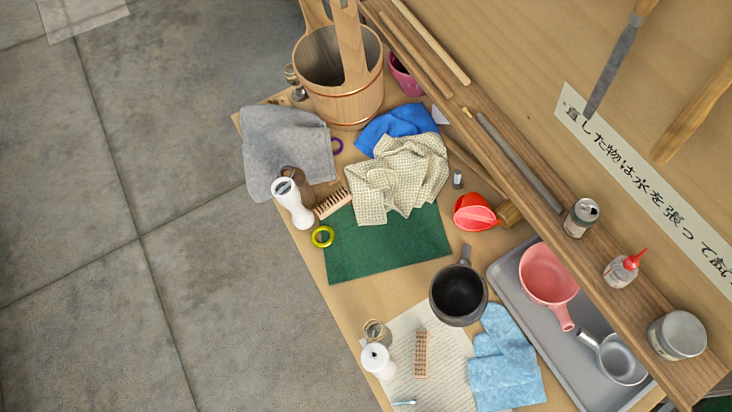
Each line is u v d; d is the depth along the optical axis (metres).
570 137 0.906
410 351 1.007
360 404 1.658
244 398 1.666
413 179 1.188
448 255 1.118
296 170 1.093
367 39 1.240
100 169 2.145
